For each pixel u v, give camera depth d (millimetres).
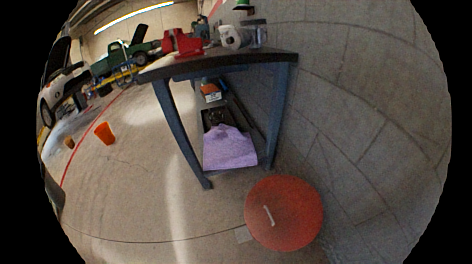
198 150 1209
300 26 411
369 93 256
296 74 540
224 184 937
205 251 557
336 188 434
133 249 455
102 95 2943
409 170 153
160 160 1101
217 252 558
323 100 435
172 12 5951
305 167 633
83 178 765
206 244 593
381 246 171
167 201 799
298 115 607
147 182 905
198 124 1171
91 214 513
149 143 1279
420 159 121
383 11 116
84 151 1090
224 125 1082
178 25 6692
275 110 649
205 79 1966
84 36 3265
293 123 663
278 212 392
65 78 792
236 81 1544
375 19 152
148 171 993
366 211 284
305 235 325
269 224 365
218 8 1506
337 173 425
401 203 158
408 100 149
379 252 166
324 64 380
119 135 1389
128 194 785
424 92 98
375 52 198
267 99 888
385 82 201
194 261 498
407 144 164
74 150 1067
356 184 337
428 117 96
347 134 361
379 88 222
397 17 87
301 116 587
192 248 563
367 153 292
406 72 135
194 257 518
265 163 970
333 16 265
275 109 645
